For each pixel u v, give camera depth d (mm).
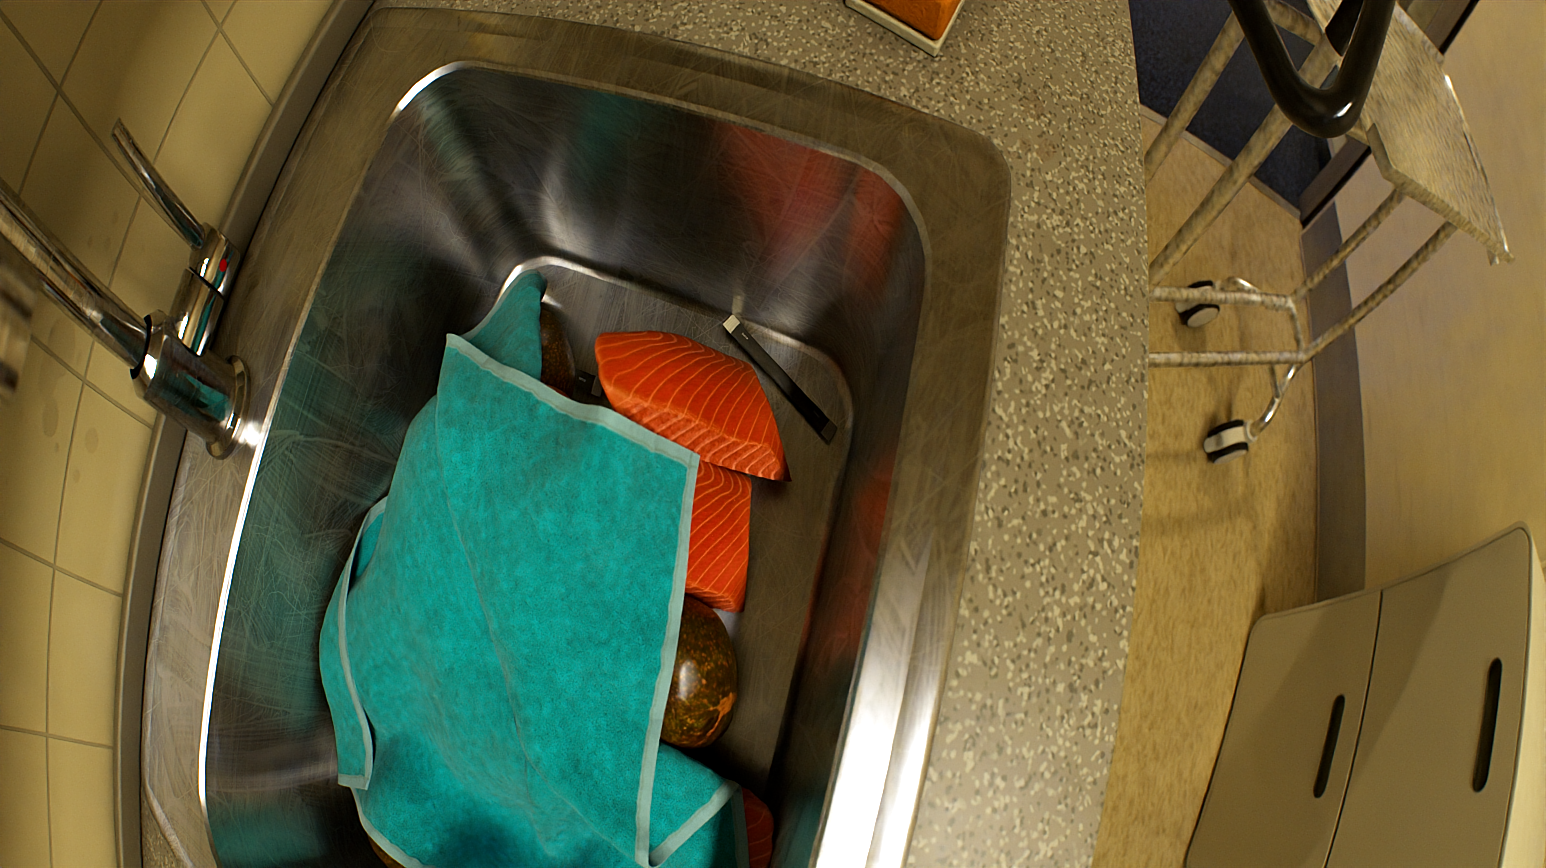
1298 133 1471
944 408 245
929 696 212
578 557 276
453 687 288
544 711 271
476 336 356
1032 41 310
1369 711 551
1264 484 1133
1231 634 1041
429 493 283
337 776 318
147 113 170
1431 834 273
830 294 380
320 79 308
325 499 300
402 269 340
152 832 168
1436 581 462
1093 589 225
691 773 294
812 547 401
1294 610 892
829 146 284
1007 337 257
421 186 341
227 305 266
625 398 294
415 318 363
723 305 440
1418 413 727
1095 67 307
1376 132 288
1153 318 1253
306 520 285
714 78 296
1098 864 930
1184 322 1251
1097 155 287
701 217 363
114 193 156
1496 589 284
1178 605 1068
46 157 88
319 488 294
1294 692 795
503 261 446
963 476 236
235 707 225
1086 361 254
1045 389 250
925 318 258
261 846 219
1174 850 920
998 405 248
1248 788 814
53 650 109
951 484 235
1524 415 321
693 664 296
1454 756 284
